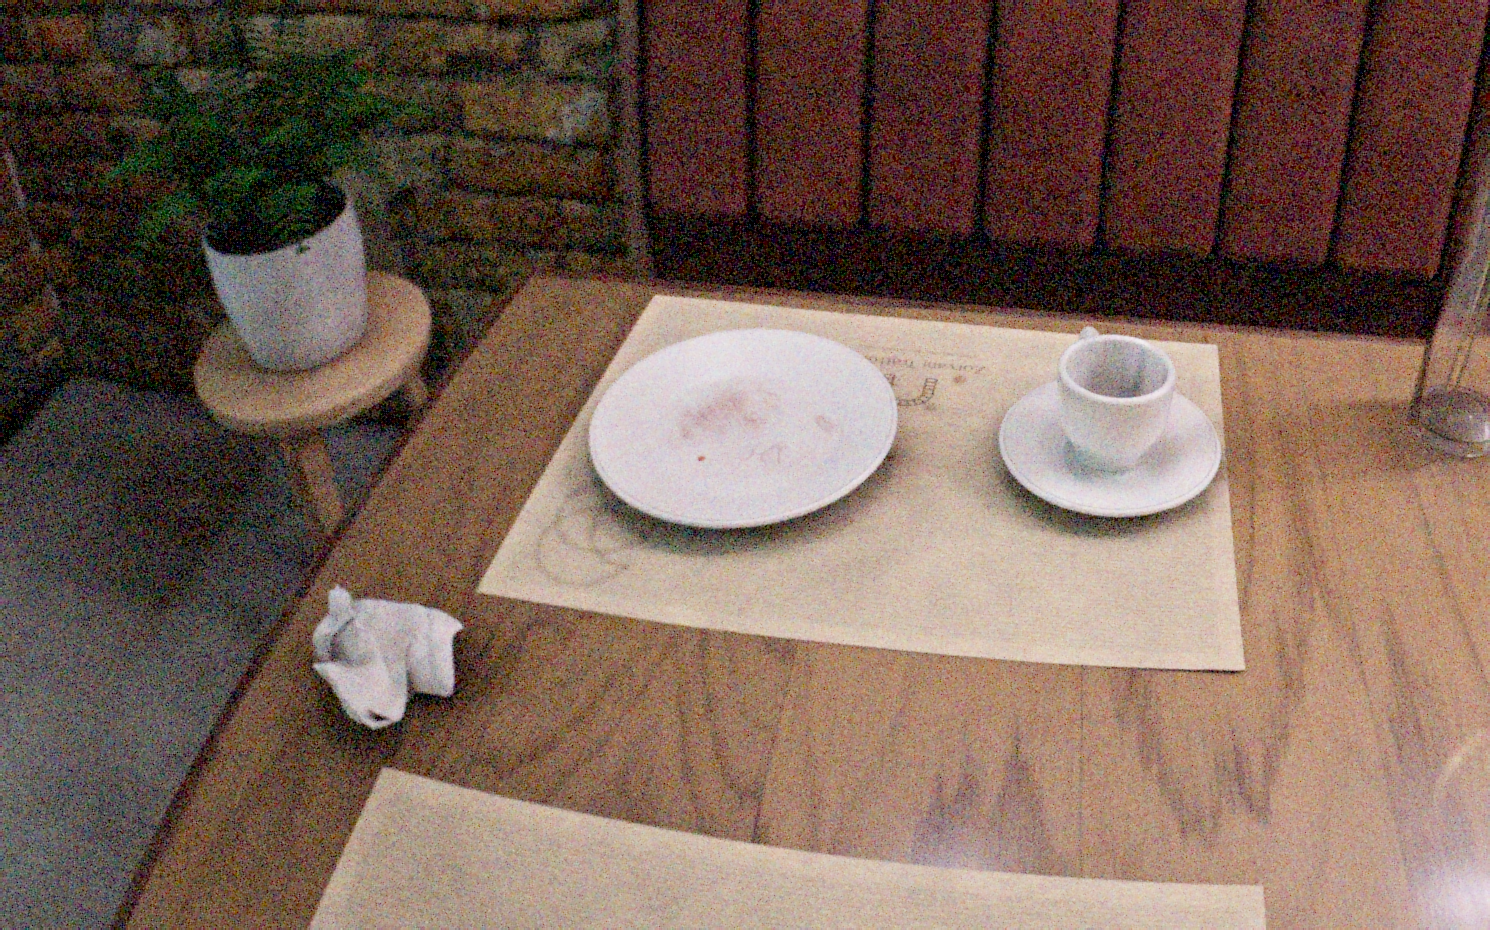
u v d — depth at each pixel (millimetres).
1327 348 762
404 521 463
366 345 1019
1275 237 1307
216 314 1304
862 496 561
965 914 378
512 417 547
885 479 576
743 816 390
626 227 1387
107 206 1205
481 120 1273
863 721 445
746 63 1141
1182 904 401
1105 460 595
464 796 355
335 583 418
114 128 1137
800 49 1135
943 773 432
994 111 1204
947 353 682
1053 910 388
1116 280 1325
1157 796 444
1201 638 524
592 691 418
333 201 1008
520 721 394
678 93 1128
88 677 898
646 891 349
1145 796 443
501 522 483
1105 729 469
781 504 522
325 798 329
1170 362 604
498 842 344
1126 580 549
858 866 385
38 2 1017
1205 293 1350
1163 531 584
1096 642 511
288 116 853
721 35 1113
